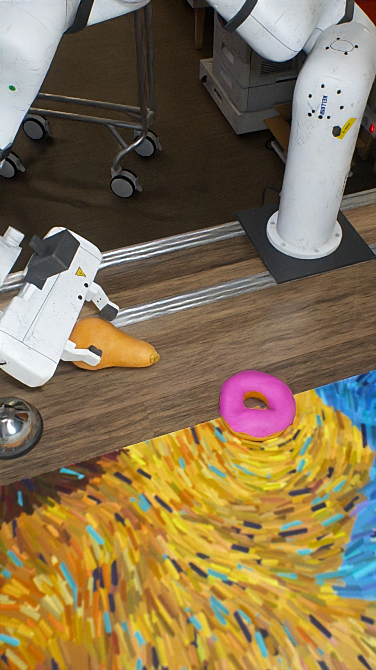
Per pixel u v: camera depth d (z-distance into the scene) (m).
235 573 0.657
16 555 0.669
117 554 0.670
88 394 0.806
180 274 0.952
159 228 2.266
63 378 0.823
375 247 0.968
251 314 0.899
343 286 0.937
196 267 0.962
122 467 0.737
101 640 0.614
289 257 0.940
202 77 2.817
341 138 0.779
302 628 0.622
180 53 3.155
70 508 0.704
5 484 0.722
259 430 0.736
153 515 0.699
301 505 0.707
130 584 0.649
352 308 0.907
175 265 0.965
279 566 0.662
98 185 2.433
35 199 2.374
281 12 0.695
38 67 0.627
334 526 0.691
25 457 0.746
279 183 2.446
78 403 0.797
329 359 0.846
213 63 2.721
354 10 0.774
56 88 2.921
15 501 0.709
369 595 0.643
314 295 0.924
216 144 2.622
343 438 0.764
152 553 0.670
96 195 2.392
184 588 0.647
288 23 0.700
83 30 3.322
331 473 0.733
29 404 0.757
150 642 0.613
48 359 0.617
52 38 0.627
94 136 2.658
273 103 2.571
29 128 2.588
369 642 0.614
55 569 0.659
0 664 0.600
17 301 0.625
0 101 0.669
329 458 0.746
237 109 2.584
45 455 0.748
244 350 0.855
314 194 0.854
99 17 0.745
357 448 0.755
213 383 0.819
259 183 2.446
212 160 2.546
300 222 0.901
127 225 2.277
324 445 0.758
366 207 1.060
